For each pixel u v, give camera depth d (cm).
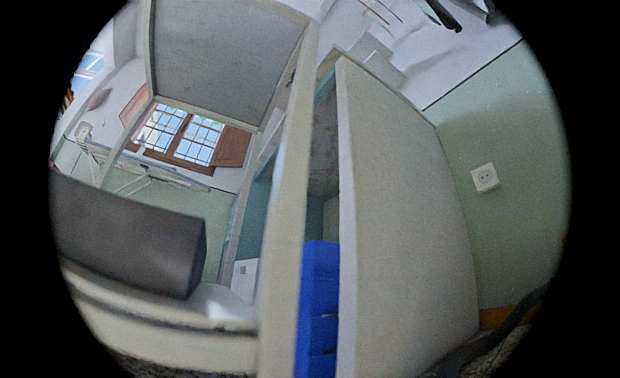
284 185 19.9
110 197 17.2
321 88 63.3
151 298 13.7
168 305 13.2
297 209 19.5
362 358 20.7
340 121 43.6
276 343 13.3
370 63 99.7
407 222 37.3
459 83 72.1
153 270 17.1
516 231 42.3
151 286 16.4
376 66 100.9
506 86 50.9
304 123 25.3
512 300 35.9
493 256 46.8
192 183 150.1
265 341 13.1
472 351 23.8
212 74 64.8
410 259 33.4
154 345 9.2
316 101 68.4
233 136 208.5
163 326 11.0
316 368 24.5
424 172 52.0
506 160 50.0
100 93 133.4
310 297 30.2
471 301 42.9
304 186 21.1
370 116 46.7
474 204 58.0
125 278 15.1
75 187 14.6
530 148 42.0
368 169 36.8
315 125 86.0
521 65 43.2
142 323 9.9
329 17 162.2
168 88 68.7
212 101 76.7
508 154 49.6
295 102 26.2
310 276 32.3
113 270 14.7
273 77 66.7
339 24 168.2
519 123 46.2
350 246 28.8
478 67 63.0
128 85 166.4
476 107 63.4
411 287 30.7
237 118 85.9
